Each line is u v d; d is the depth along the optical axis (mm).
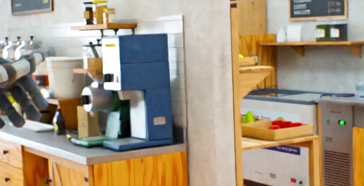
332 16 6632
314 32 6879
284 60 7282
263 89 7266
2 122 790
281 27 7007
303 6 6949
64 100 4592
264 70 3838
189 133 3871
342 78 6618
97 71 3905
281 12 7258
